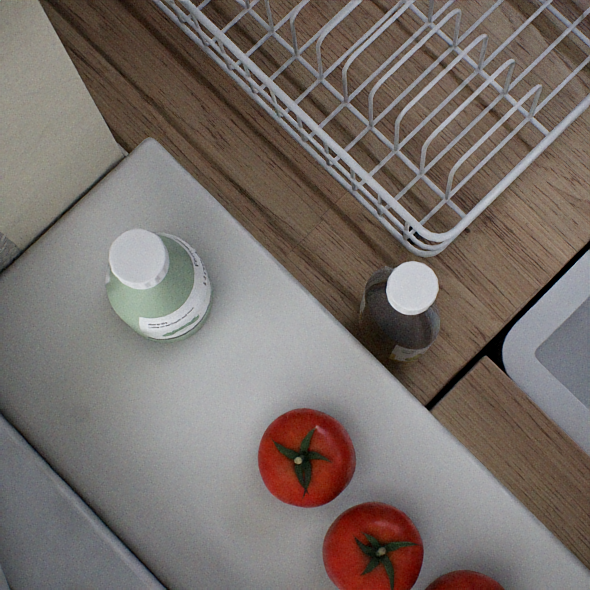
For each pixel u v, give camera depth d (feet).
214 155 3.389
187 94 3.419
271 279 2.769
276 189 3.371
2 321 2.757
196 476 2.696
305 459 2.553
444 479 2.691
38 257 2.781
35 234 2.791
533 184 3.368
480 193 3.365
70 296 2.766
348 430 2.710
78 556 2.573
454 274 3.327
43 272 2.775
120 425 2.716
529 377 3.292
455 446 2.703
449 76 3.422
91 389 2.730
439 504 2.682
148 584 2.564
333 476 2.538
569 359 4.089
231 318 2.754
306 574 2.659
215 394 2.726
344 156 2.961
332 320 2.755
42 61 2.131
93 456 2.705
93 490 2.693
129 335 2.750
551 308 3.323
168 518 2.681
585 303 4.121
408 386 3.277
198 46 3.442
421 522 2.676
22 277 2.774
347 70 3.427
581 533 3.190
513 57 3.429
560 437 3.232
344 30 3.447
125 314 2.501
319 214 3.358
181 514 2.683
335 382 2.728
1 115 2.171
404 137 3.393
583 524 3.194
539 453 3.225
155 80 3.426
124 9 3.462
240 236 2.786
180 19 3.328
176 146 3.394
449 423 3.240
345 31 3.446
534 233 3.345
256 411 2.719
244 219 3.357
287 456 2.542
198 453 2.704
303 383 2.729
